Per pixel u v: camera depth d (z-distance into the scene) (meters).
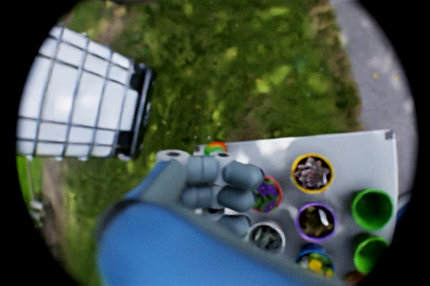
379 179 0.452
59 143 1.153
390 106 0.955
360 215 0.450
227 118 1.443
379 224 0.387
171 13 1.830
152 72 1.769
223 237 0.054
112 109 1.502
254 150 0.623
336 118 1.100
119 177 1.994
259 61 1.356
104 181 2.127
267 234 0.433
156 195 0.085
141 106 1.735
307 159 0.480
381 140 0.457
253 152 0.624
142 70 1.800
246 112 1.375
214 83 1.520
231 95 1.442
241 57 1.426
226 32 1.505
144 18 2.035
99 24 2.574
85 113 1.302
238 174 0.140
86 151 1.384
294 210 0.552
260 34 1.366
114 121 1.544
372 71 1.010
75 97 1.181
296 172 0.471
